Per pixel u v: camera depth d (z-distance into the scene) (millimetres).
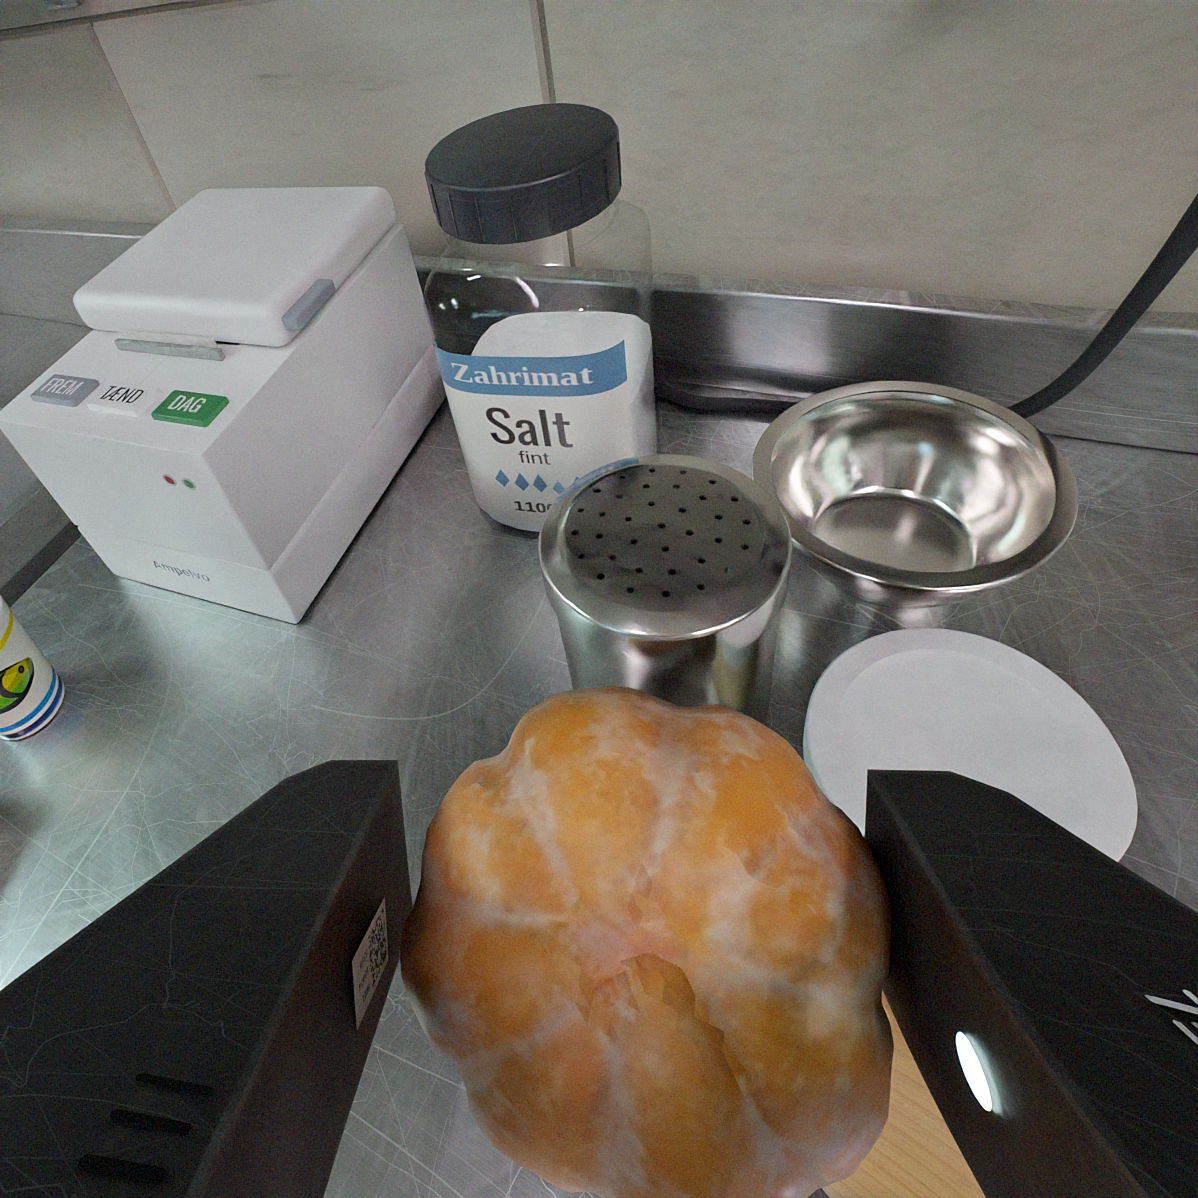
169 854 300
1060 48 279
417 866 278
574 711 104
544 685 318
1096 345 280
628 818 91
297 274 334
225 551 342
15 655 333
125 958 80
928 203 333
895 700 226
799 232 369
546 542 241
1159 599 288
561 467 330
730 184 369
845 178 343
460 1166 216
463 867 97
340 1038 86
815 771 217
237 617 379
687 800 92
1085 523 317
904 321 349
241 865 94
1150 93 278
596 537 258
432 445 439
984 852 84
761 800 92
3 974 280
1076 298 330
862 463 348
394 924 108
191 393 320
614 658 225
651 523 233
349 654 349
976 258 339
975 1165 79
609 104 370
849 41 306
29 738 353
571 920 90
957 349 346
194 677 359
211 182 531
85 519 380
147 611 394
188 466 303
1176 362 308
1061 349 324
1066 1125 63
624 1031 84
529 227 266
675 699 233
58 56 516
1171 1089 63
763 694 254
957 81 298
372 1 389
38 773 339
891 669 233
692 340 408
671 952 88
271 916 85
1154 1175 58
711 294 385
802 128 337
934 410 329
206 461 297
